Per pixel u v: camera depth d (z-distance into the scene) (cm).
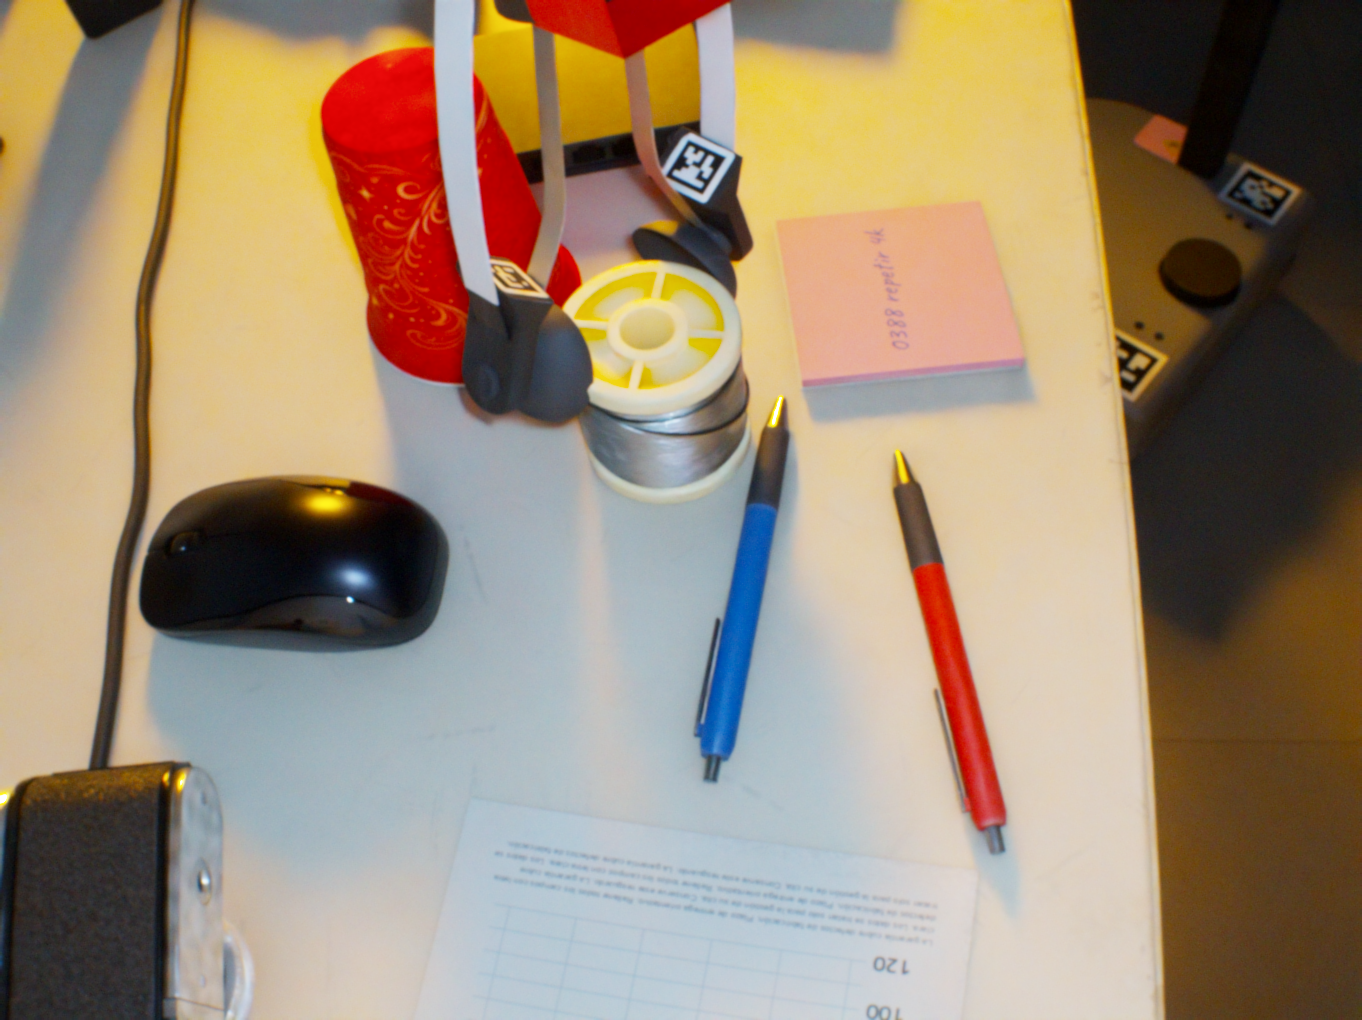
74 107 56.7
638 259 49.4
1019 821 38.0
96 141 55.4
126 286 51.0
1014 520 42.9
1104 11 158.1
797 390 46.0
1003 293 46.6
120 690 42.3
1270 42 153.8
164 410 47.8
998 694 40.0
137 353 48.6
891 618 41.5
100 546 45.1
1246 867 106.6
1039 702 39.8
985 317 46.2
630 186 51.3
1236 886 105.9
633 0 32.0
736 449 43.5
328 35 57.4
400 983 37.0
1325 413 127.5
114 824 33.2
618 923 37.4
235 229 52.0
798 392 46.0
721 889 37.7
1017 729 39.4
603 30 29.5
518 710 41.0
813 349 46.0
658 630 42.0
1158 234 120.2
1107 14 157.8
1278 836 107.6
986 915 36.7
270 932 38.0
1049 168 50.2
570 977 36.7
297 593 39.9
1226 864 106.9
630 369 39.4
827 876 37.6
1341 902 104.2
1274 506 123.0
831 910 37.1
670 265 40.8
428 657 42.1
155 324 49.9
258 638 40.9
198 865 33.8
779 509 43.8
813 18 55.4
